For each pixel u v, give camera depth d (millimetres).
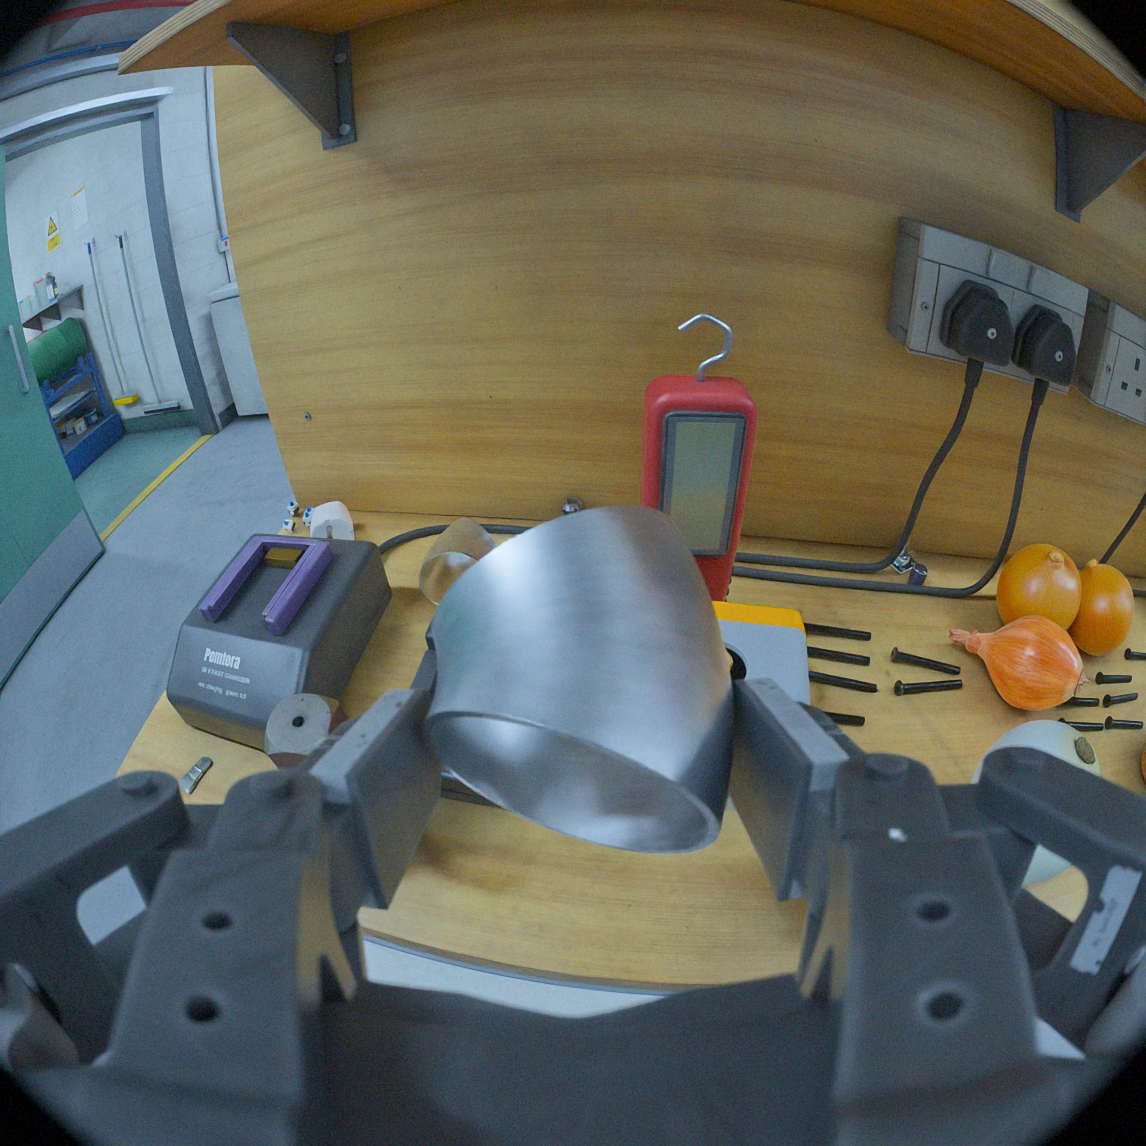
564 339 378
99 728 1310
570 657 75
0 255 1013
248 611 326
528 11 222
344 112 276
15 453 1422
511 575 85
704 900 239
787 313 335
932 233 236
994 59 142
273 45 185
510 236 334
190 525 2157
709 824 76
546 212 320
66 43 600
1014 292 239
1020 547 402
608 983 221
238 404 2917
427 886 250
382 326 389
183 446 2835
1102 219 197
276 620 303
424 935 229
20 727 1255
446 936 229
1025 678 268
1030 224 233
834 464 399
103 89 1112
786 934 218
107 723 1329
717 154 275
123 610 1739
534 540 87
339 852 58
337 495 502
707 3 201
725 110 254
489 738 110
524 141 289
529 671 75
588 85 257
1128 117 79
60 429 2913
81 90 972
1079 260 231
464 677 80
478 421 431
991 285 243
